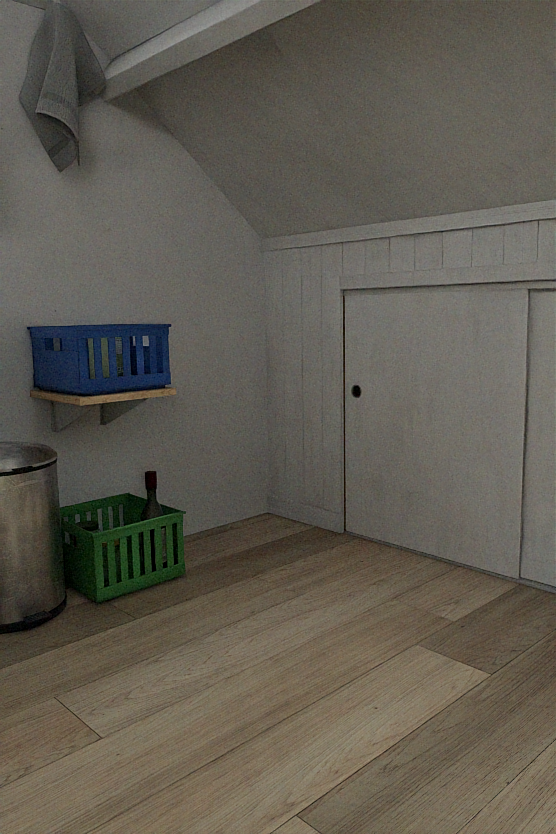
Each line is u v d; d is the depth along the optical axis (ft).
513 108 5.111
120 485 7.267
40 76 6.051
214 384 8.001
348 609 5.878
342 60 5.448
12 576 5.527
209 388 7.956
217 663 5.017
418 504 7.120
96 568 6.006
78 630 5.587
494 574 6.539
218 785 3.721
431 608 5.865
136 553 6.275
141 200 7.119
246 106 6.411
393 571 6.710
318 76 5.701
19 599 5.576
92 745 4.089
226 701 4.523
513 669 4.852
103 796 3.654
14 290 6.308
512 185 5.759
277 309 8.272
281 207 7.541
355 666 4.935
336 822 3.436
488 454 6.466
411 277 6.780
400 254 6.896
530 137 5.264
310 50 5.507
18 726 4.294
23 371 6.437
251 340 8.325
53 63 5.959
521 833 3.338
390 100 5.573
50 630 5.598
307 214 7.433
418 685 4.669
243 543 7.615
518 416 6.203
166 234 7.364
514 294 6.098
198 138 7.158
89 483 7.016
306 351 7.999
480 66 4.936
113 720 4.337
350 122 5.982
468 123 5.416
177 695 4.607
